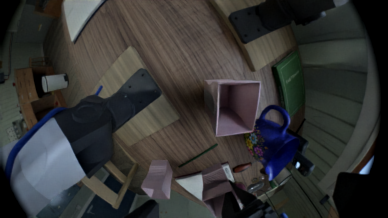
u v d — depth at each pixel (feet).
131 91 0.567
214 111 0.379
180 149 0.813
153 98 0.579
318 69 0.391
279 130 0.414
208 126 0.735
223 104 0.636
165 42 0.557
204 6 0.469
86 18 0.412
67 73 2.823
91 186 0.844
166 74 0.622
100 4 0.402
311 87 0.557
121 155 4.187
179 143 0.791
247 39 0.454
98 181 1.021
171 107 0.632
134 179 4.944
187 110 0.696
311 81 0.525
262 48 0.490
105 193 0.994
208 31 0.529
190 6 0.472
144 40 0.550
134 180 4.995
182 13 0.491
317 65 0.394
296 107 0.611
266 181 1.118
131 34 0.532
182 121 0.724
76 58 0.557
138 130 0.694
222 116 0.506
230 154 0.834
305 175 0.330
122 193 1.299
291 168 1.079
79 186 2.249
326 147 0.387
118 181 5.303
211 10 0.477
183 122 0.727
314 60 0.401
